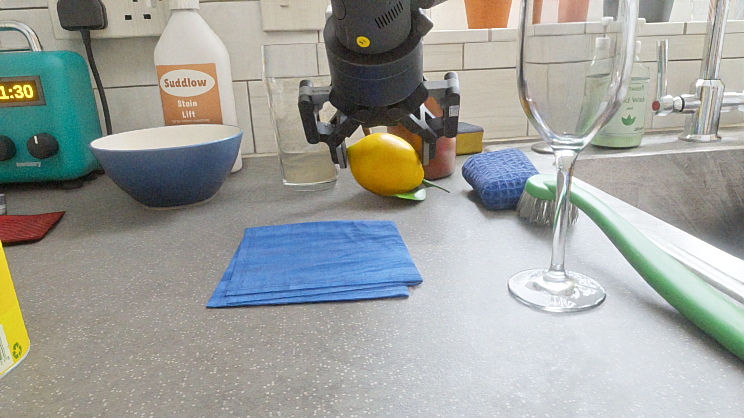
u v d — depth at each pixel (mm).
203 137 603
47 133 577
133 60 691
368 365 259
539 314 300
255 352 274
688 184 689
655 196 687
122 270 382
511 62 758
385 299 324
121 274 376
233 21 693
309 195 550
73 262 401
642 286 327
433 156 518
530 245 397
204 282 358
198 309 321
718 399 225
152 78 701
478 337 279
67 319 315
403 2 353
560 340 273
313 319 304
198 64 603
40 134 569
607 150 689
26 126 575
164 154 472
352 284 336
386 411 227
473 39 740
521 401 229
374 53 376
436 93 445
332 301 324
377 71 378
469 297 322
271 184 599
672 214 697
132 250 420
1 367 259
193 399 239
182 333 295
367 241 406
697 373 242
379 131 763
